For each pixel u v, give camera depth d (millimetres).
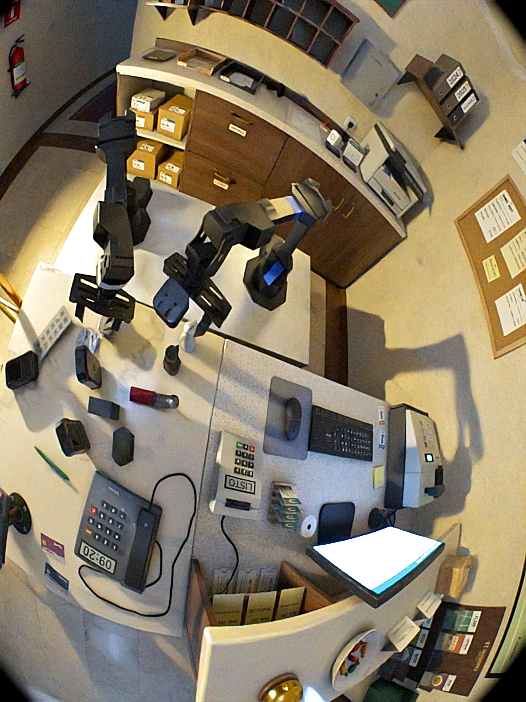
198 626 275
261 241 356
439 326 1006
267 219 352
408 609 313
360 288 1840
